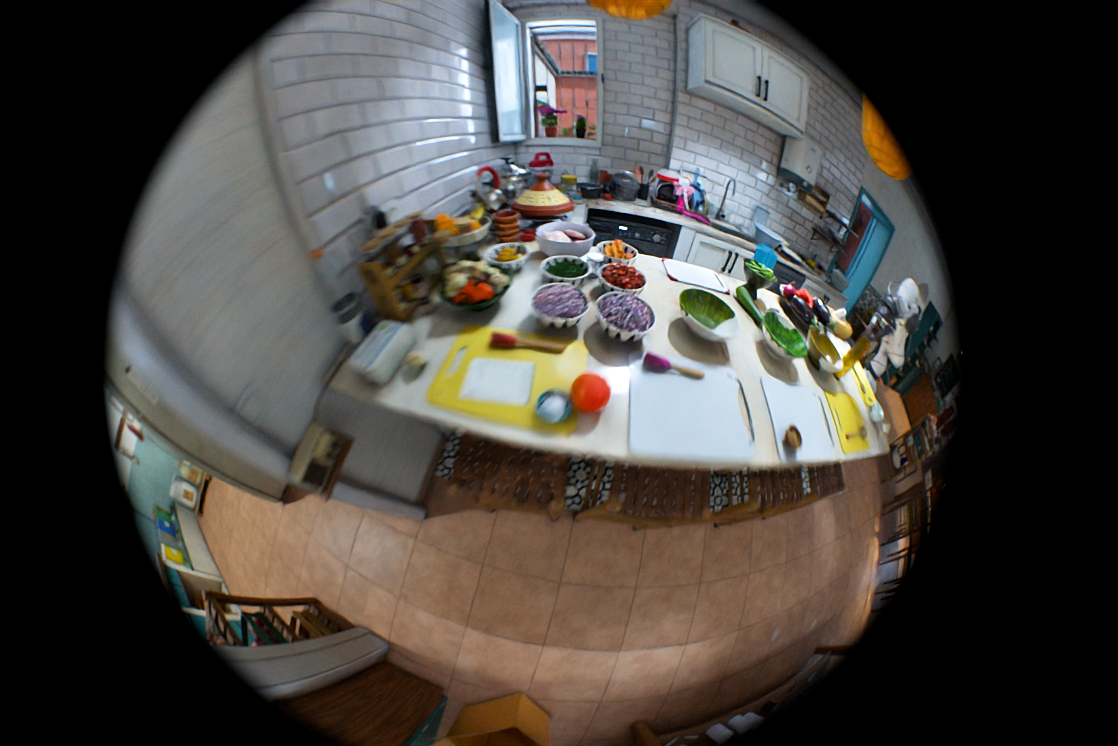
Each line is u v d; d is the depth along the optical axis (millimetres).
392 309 617
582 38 2461
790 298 633
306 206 338
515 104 1071
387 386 524
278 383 397
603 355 556
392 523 1078
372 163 474
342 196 435
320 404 546
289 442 427
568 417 461
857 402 365
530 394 495
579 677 513
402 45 233
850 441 295
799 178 674
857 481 681
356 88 249
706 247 1309
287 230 331
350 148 373
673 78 702
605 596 832
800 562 581
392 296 573
